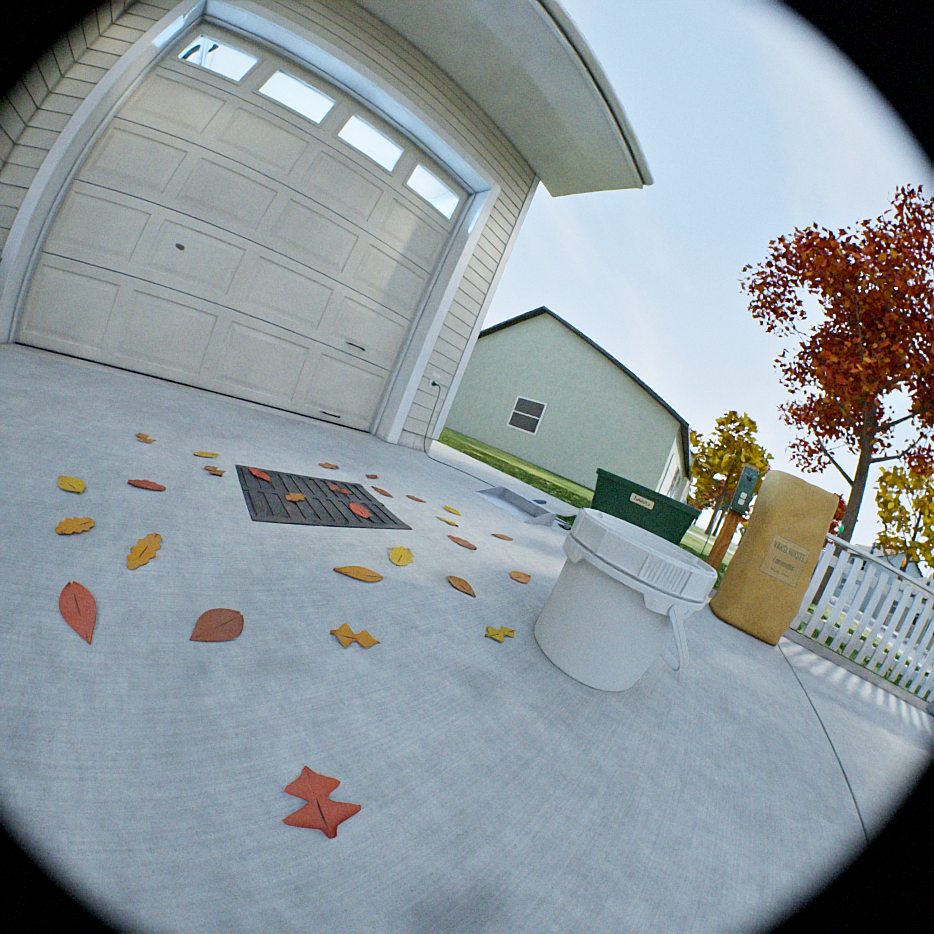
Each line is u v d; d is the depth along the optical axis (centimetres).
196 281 136.8
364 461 154.1
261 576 44.2
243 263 150.7
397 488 129.3
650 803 20.2
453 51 113.8
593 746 30.4
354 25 82.2
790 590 78.2
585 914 7.6
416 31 97.1
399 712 30.3
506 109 164.8
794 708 36.9
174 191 102.1
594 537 48.3
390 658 39.1
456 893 10.5
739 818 13.8
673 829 15.6
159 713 16.4
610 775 25.3
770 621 80.7
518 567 91.7
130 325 119.1
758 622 84.3
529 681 42.6
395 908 8.5
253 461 91.2
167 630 25.5
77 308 91.6
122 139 61.8
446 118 161.1
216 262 139.7
